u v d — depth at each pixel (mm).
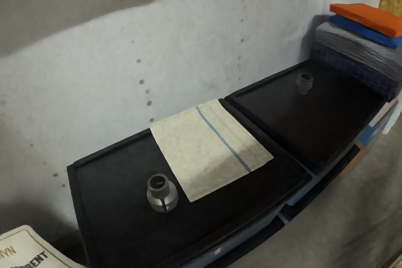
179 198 510
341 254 848
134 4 530
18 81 473
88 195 529
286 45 953
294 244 930
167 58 688
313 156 546
